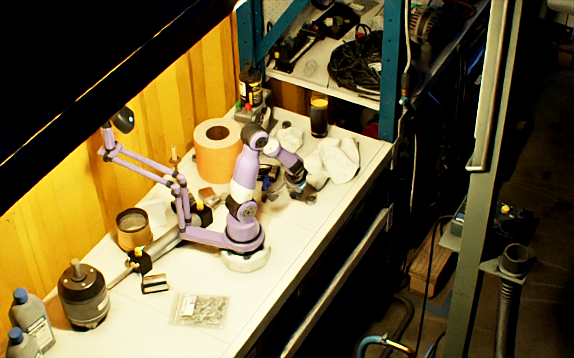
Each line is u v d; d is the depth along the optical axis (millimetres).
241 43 3115
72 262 2372
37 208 2607
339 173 2949
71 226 2791
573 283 3778
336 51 3285
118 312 2528
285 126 3129
